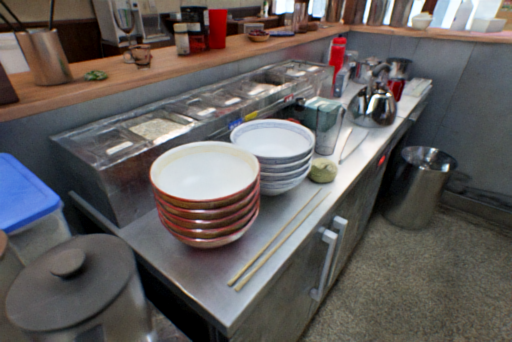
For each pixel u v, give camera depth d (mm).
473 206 1840
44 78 699
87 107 726
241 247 600
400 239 1679
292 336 961
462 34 1486
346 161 893
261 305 564
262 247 591
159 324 462
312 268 818
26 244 463
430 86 1564
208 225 484
